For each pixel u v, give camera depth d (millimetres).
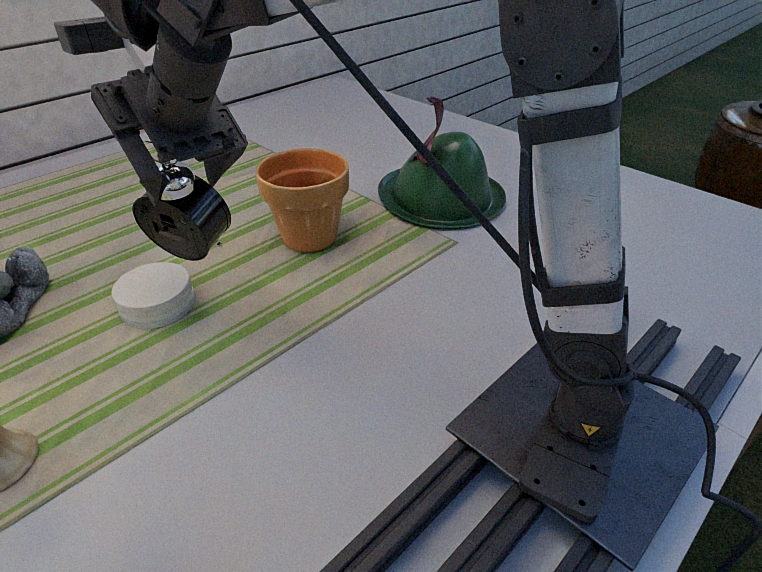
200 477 523
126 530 481
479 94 2298
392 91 1903
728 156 2012
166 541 473
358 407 590
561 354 437
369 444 551
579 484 462
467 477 506
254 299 742
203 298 745
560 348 434
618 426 483
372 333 685
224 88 1432
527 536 473
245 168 1077
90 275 791
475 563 426
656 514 450
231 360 648
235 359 650
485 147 1149
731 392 601
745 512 447
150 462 537
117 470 530
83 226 904
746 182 1999
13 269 724
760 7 4903
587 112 316
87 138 1240
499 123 2522
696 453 497
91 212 942
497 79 2346
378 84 1838
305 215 768
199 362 646
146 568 455
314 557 460
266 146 1167
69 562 459
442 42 1978
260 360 648
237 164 1093
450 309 721
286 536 475
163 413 585
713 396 558
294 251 836
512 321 701
